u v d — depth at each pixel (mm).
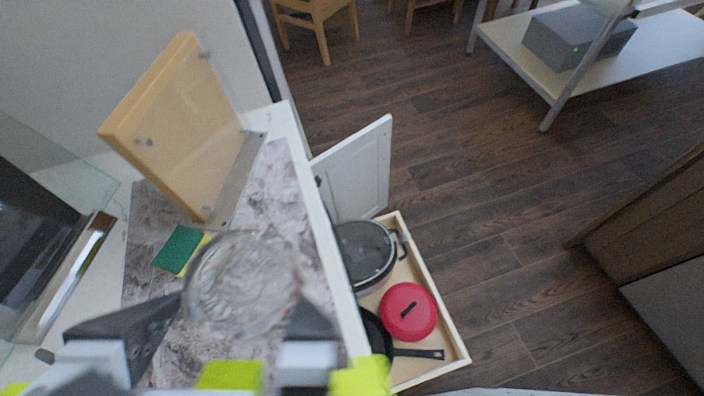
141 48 536
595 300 1263
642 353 1150
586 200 1509
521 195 1556
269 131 666
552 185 1571
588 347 1176
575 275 1323
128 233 554
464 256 1411
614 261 1151
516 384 1133
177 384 416
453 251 1428
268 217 546
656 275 1012
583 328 1212
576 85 1474
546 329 1221
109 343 132
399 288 1088
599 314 1234
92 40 504
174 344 444
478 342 1218
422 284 1159
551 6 2046
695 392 1075
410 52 2285
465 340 1225
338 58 2324
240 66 618
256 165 614
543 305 1270
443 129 1843
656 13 1185
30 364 448
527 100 1912
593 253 1348
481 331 1238
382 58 2276
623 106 1816
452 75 2103
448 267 1390
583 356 1162
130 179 626
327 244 510
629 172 1573
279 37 2556
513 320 1249
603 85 1607
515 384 1133
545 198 1535
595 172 1590
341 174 1013
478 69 2113
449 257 1415
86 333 132
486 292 1317
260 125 679
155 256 524
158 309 161
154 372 426
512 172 1635
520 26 1955
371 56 2301
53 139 619
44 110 569
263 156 626
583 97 1884
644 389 1092
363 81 2151
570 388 1112
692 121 1712
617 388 1100
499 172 1642
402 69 2185
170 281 497
